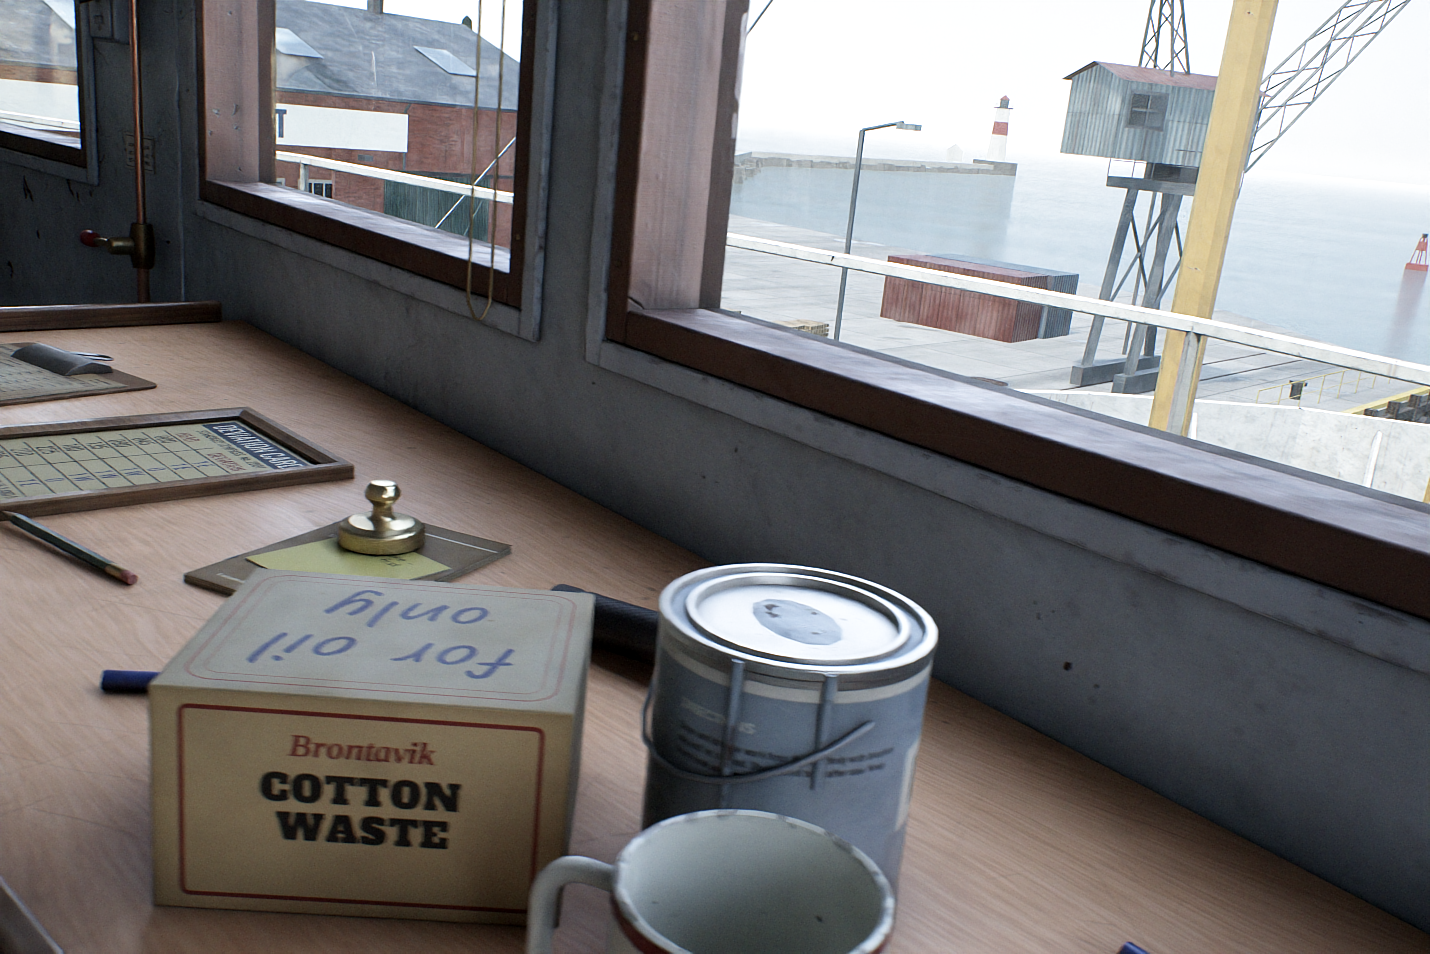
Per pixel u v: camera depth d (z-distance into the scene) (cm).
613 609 71.7
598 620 71.6
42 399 112.8
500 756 46.3
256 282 154.4
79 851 50.3
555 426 104.9
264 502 92.6
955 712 70.1
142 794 54.5
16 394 112.6
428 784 46.5
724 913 41.8
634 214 92.7
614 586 83.3
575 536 92.1
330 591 54.6
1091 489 64.6
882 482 76.7
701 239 97.1
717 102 94.5
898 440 74.7
